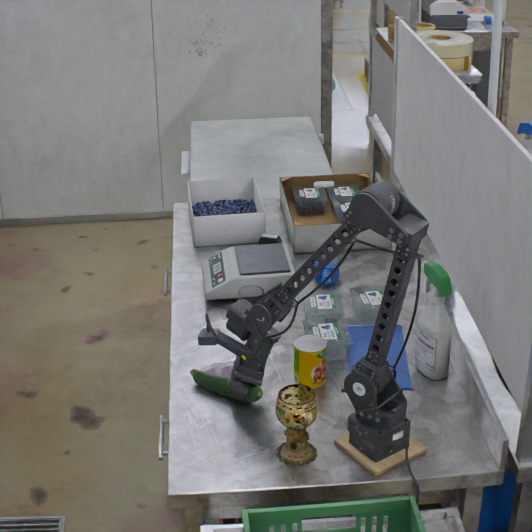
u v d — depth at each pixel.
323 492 1.935
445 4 5.266
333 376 2.284
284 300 2.016
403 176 3.045
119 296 4.468
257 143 3.790
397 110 3.076
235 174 3.494
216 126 3.989
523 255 1.905
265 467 1.982
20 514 3.108
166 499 3.182
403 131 3.004
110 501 3.173
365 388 1.936
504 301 2.048
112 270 4.708
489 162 2.104
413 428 2.091
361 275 2.746
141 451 3.420
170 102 4.971
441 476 1.942
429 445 2.035
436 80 2.537
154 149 5.081
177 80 4.920
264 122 4.024
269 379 2.278
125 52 4.830
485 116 2.111
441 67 2.474
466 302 2.363
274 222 3.084
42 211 5.190
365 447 1.979
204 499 1.920
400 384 2.242
